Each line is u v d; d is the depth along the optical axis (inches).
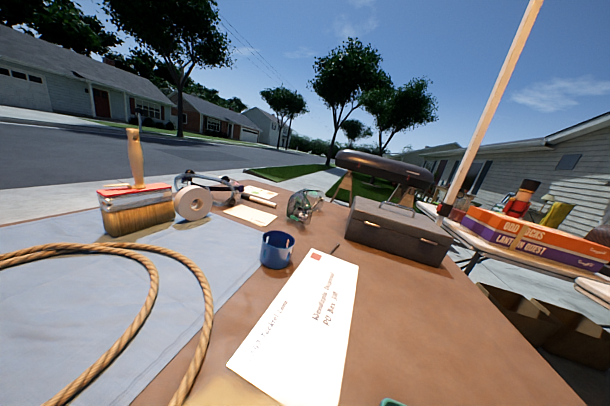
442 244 14.58
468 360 7.31
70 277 6.68
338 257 13.74
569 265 20.60
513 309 47.67
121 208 9.54
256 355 5.95
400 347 7.43
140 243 9.83
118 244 8.89
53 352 4.43
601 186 105.86
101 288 6.67
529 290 67.56
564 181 129.54
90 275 7.05
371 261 14.19
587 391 30.41
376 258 14.82
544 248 20.98
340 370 6.05
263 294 8.77
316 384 5.49
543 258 21.35
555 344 37.53
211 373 5.17
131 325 5.52
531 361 7.70
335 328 7.71
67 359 4.40
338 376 5.85
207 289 7.79
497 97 23.47
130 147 9.42
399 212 18.83
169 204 12.44
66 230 9.09
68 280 6.54
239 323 7.01
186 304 7.12
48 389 3.76
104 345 4.98
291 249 10.92
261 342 6.43
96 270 7.36
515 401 5.91
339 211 25.43
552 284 77.80
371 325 8.31
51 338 4.70
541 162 152.47
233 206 18.61
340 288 10.34
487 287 48.71
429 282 12.89
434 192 208.81
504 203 178.53
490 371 6.95
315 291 9.69
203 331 6.06
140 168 10.15
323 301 9.11
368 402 5.31
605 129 110.22
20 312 5.02
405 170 99.35
